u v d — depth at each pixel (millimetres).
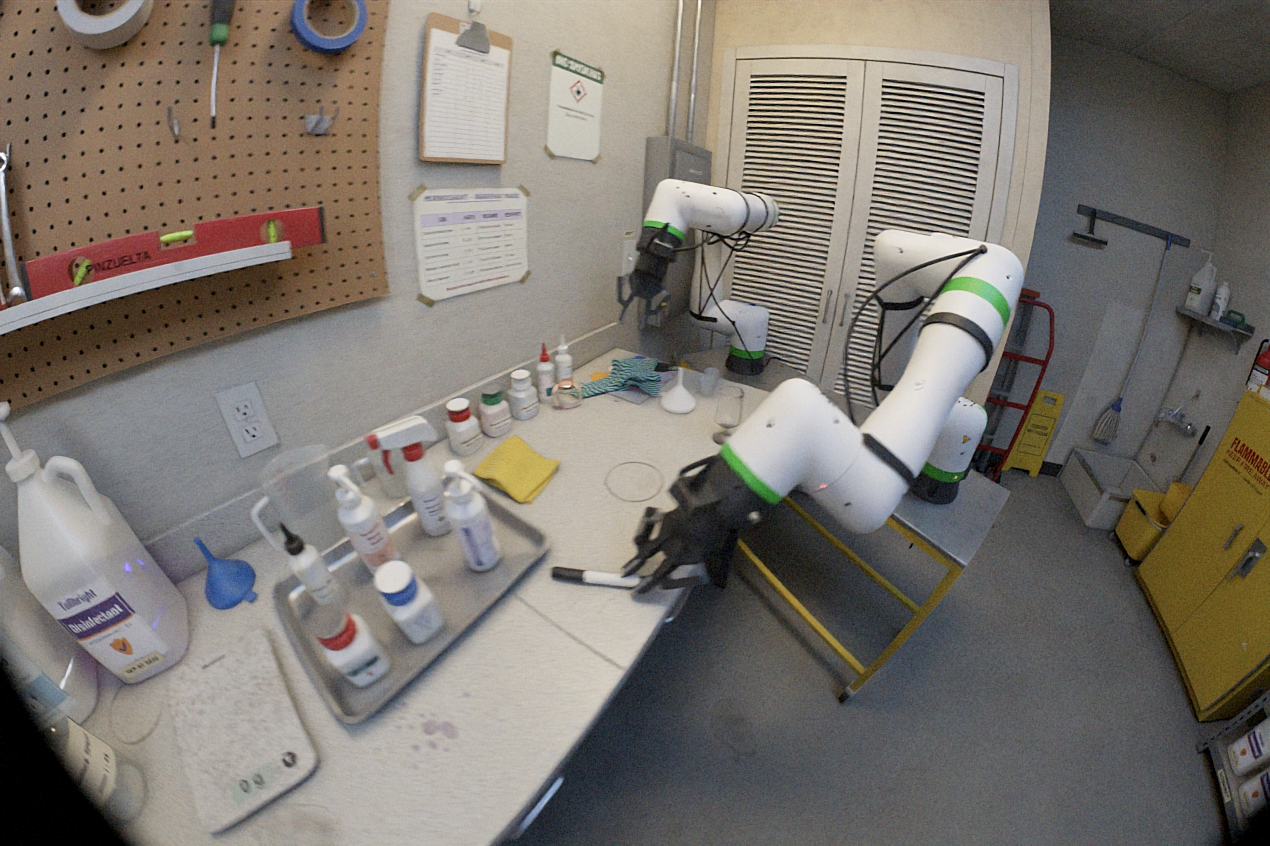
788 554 1419
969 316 447
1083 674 592
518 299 845
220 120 235
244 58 233
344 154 410
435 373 669
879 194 1324
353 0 313
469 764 190
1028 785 342
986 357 439
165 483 212
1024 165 1004
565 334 1026
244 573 260
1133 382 1367
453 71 536
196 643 145
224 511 285
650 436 797
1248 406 491
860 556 1384
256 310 336
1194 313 983
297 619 254
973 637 912
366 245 481
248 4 206
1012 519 1458
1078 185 1367
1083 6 871
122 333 162
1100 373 1488
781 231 1527
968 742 554
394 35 426
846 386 549
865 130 1259
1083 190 1358
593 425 816
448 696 253
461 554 443
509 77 647
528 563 430
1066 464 1662
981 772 448
